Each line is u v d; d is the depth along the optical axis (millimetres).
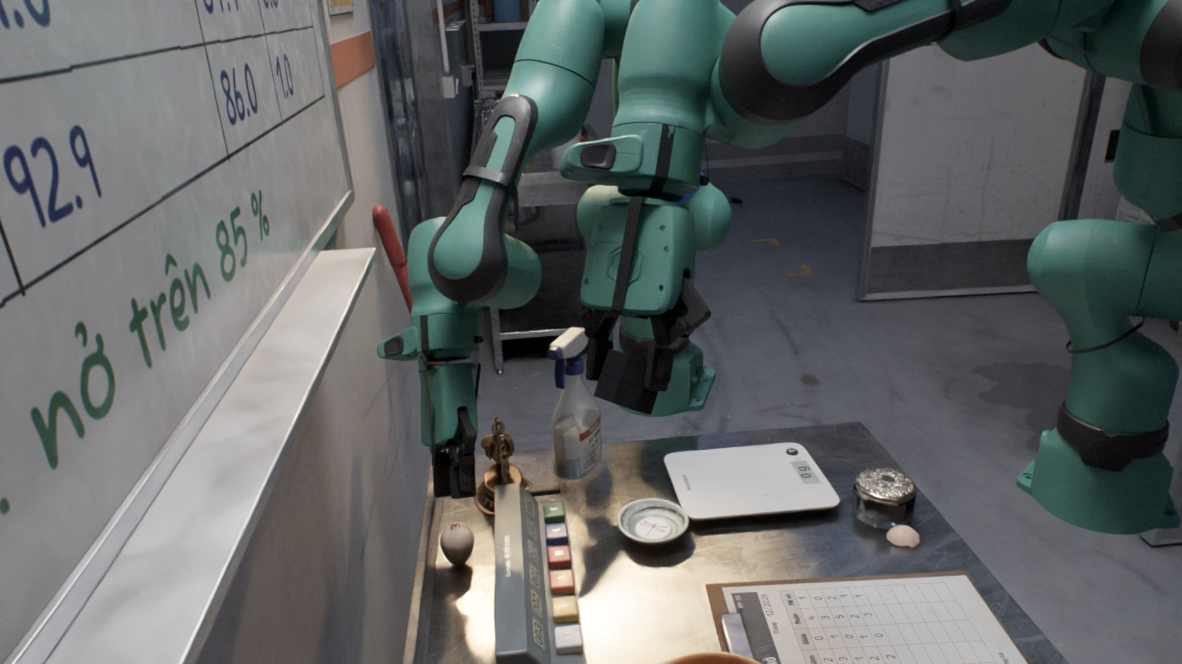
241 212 615
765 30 635
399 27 11523
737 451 1251
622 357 744
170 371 470
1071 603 2209
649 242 726
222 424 499
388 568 1185
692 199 1248
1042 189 4057
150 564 378
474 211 957
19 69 349
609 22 1075
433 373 1049
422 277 1053
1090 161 4017
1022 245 4167
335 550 883
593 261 762
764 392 3392
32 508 332
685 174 726
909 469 2828
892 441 2999
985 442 2967
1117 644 2075
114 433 401
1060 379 3387
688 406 1406
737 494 1147
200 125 548
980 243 4156
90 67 407
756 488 1159
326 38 959
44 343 349
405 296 1340
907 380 3438
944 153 3972
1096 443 1040
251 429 491
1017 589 2266
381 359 1254
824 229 5521
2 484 315
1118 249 968
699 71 725
